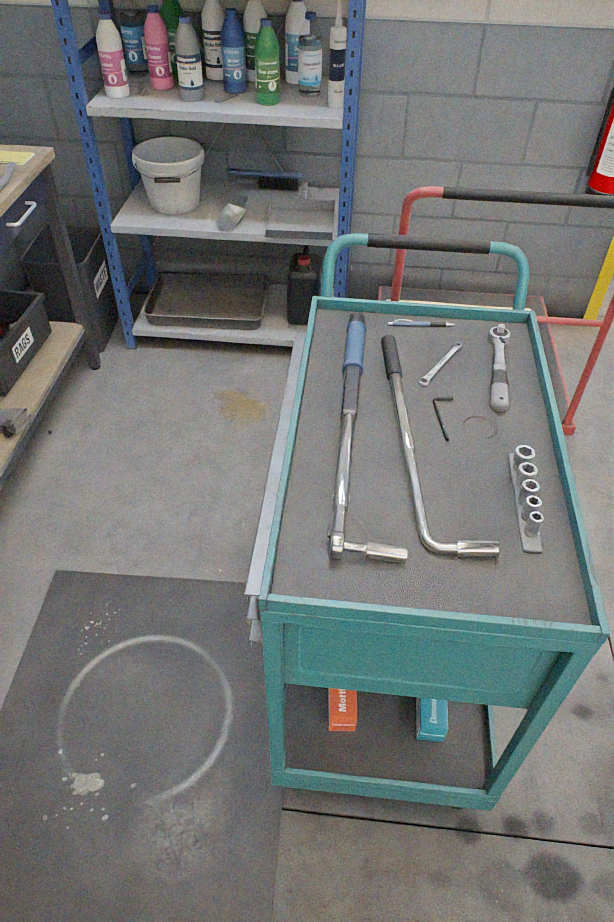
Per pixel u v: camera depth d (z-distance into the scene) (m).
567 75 2.302
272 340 2.717
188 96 2.159
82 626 1.908
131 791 1.604
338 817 1.574
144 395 2.616
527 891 1.475
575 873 1.500
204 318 2.709
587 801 1.605
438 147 2.515
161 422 2.510
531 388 1.296
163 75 2.218
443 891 1.473
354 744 1.474
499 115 2.415
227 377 2.699
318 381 1.304
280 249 2.884
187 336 2.747
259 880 1.479
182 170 2.360
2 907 1.439
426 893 1.470
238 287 2.962
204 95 2.217
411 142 2.513
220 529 2.162
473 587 0.980
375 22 2.250
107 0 2.250
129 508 2.219
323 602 0.930
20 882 1.471
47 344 2.476
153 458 2.380
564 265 2.800
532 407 1.258
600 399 2.631
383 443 1.186
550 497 1.103
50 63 2.449
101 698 1.762
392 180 2.622
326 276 1.466
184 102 2.169
